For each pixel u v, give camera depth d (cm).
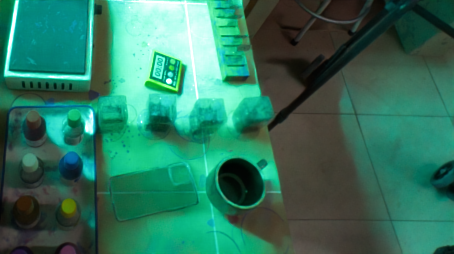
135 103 87.0
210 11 98.9
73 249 63.2
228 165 80.2
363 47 124.9
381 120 191.5
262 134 86.9
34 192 76.4
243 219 78.5
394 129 190.1
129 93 87.9
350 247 164.0
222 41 93.5
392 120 192.2
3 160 76.3
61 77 80.8
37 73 80.6
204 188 80.3
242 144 85.4
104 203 77.0
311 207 169.4
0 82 85.9
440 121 194.7
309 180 174.5
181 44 95.1
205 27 98.1
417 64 208.4
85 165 79.6
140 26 96.2
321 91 195.2
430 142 189.1
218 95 90.0
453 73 208.2
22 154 79.4
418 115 195.1
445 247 143.8
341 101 193.9
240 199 79.5
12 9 94.5
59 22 85.6
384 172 180.0
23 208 65.1
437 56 212.1
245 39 97.7
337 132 186.3
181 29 97.0
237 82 92.0
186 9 100.0
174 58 91.1
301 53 204.1
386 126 190.4
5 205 74.4
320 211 169.1
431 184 179.9
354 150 183.1
